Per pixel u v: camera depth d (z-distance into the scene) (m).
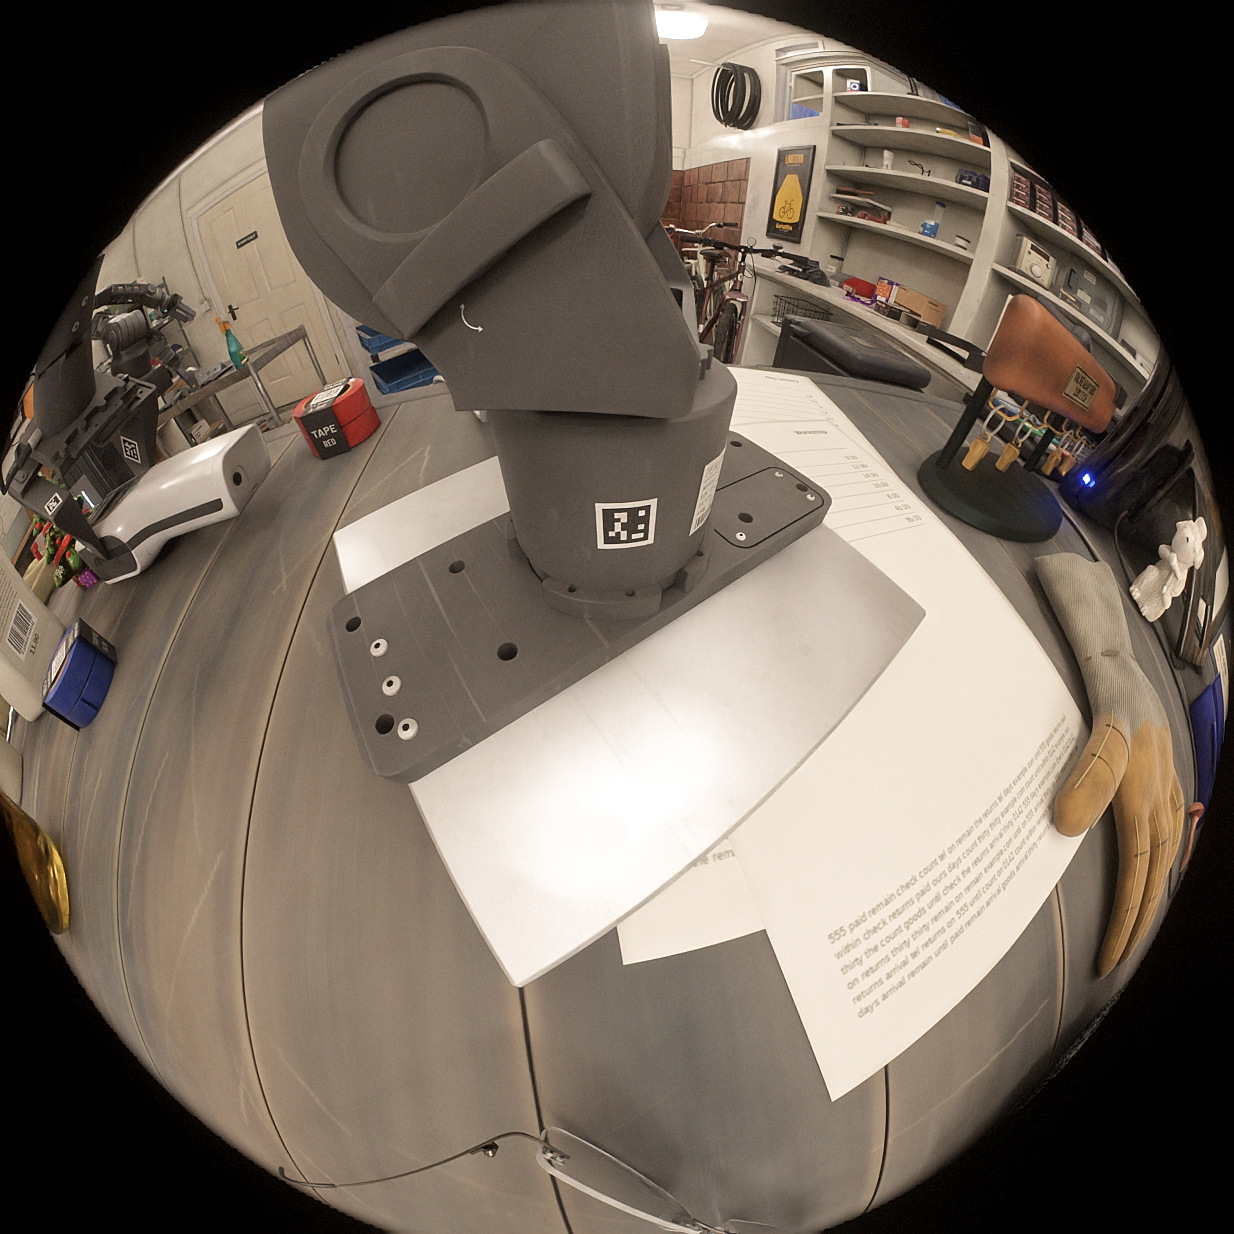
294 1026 0.062
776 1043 0.067
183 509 0.142
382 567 0.138
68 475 0.354
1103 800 0.068
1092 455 0.172
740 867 0.095
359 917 0.085
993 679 0.123
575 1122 0.056
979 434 0.270
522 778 0.096
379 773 0.086
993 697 0.118
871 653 0.115
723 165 1.898
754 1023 0.071
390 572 0.123
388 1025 0.069
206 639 0.139
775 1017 0.071
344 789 0.106
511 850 0.086
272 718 0.119
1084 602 0.118
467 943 0.084
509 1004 0.076
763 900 0.089
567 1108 0.059
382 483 0.196
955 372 0.686
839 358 0.354
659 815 0.090
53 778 0.080
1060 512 0.186
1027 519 0.170
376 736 0.091
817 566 0.136
